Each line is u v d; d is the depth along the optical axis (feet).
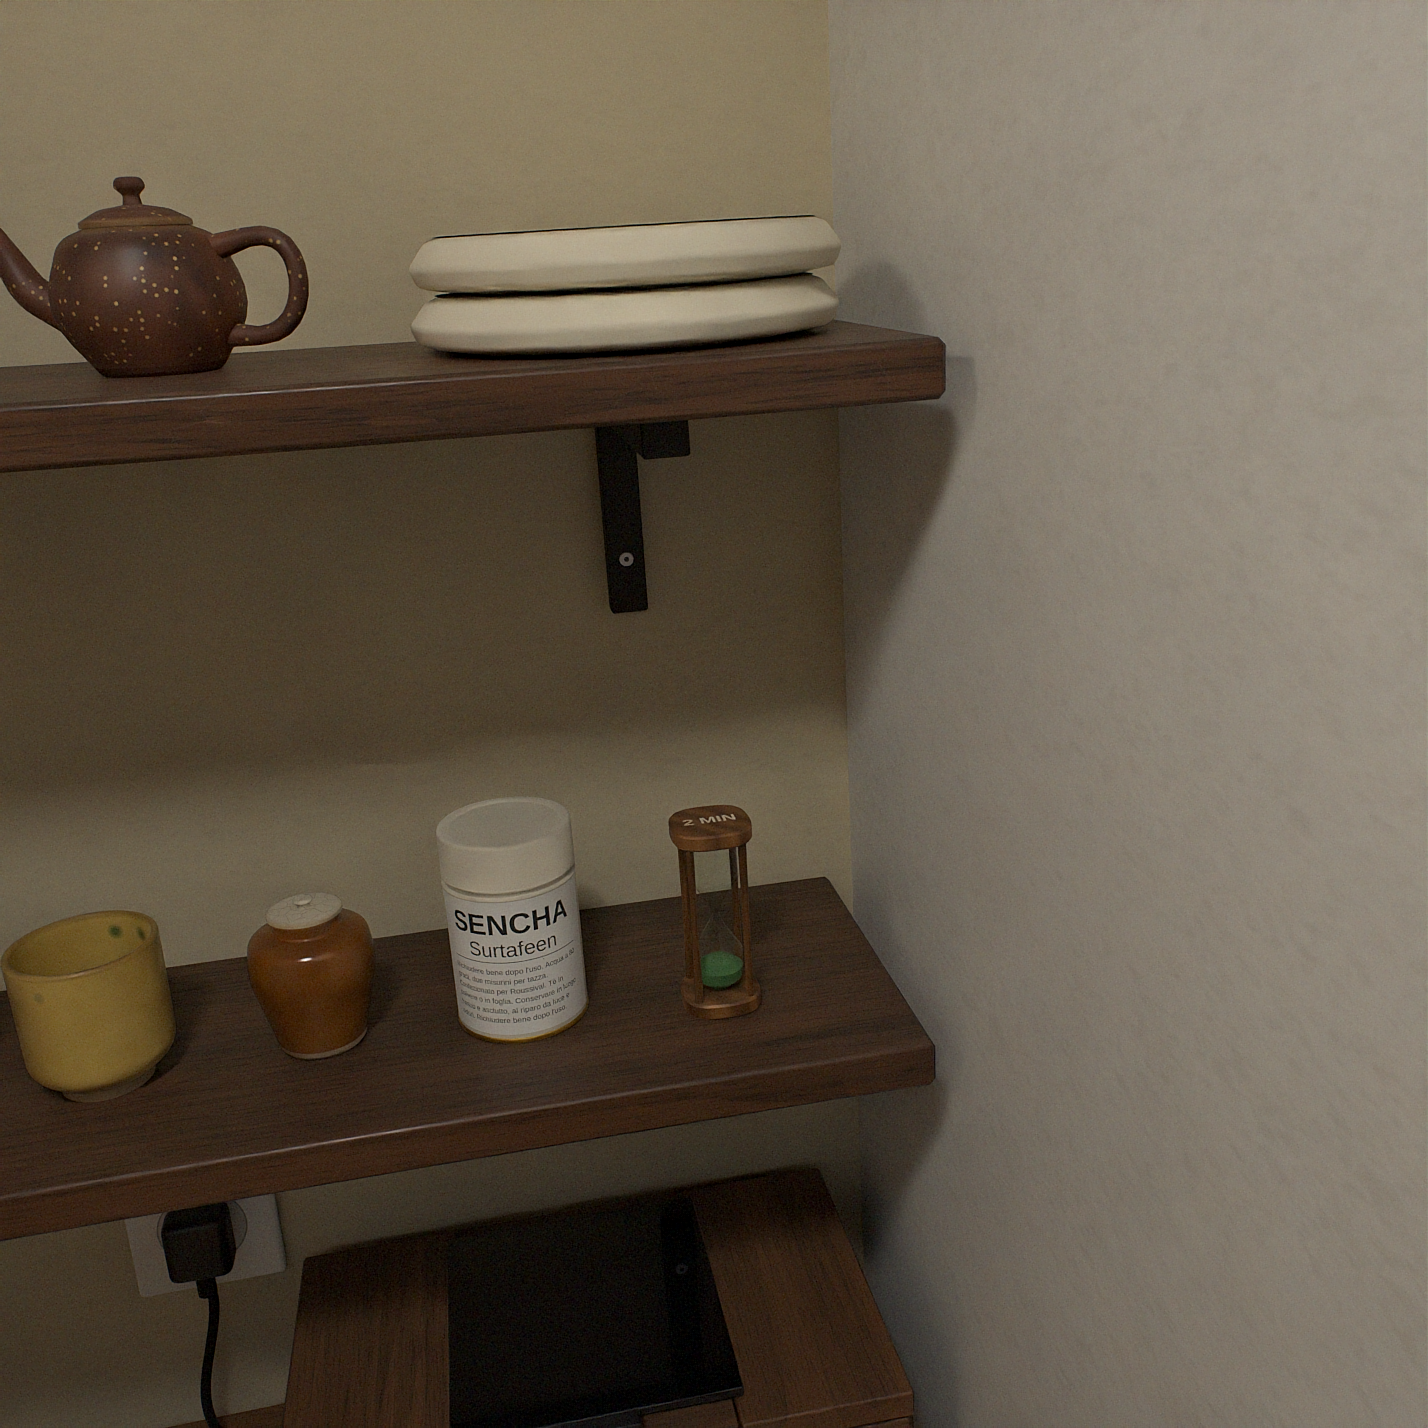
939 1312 2.601
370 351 2.196
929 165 1.978
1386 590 1.103
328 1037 2.274
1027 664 1.827
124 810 2.550
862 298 2.352
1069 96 1.538
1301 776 1.245
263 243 1.925
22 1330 2.825
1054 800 1.791
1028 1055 1.989
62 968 2.302
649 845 2.763
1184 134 1.319
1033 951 1.923
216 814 2.583
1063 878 1.792
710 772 2.741
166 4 2.190
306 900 2.265
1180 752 1.454
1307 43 1.129
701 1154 3.002
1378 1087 1.190
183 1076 2.275
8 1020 2.482
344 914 2.330
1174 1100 1.561
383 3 2.242
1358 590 1.137
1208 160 1.284
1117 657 1.570
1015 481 1.798
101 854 2.566
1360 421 1.112
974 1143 2.278
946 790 2.209
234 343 1.968
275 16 2.221
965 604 2.029
